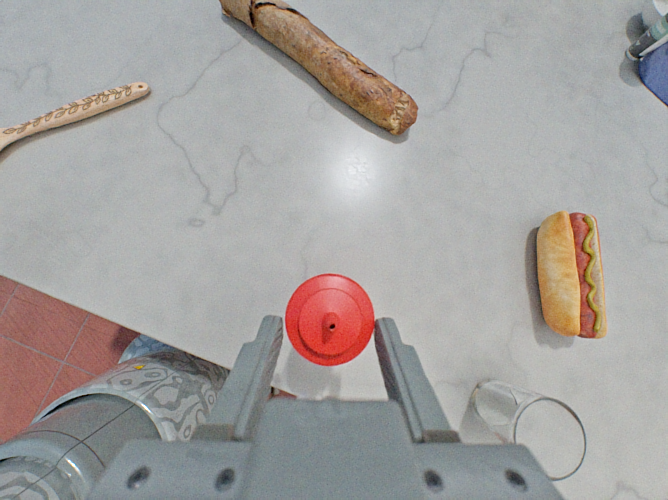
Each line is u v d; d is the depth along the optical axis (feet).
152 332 0.958
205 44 1.188
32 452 1.158
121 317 0.963
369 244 1.051
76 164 1.061
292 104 1.150
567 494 0.917
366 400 0.185
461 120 1.171
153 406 1.591
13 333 3.215
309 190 1.082
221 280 1.002
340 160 1.111
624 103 1.226
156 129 1.103
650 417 0.975
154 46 1.175
